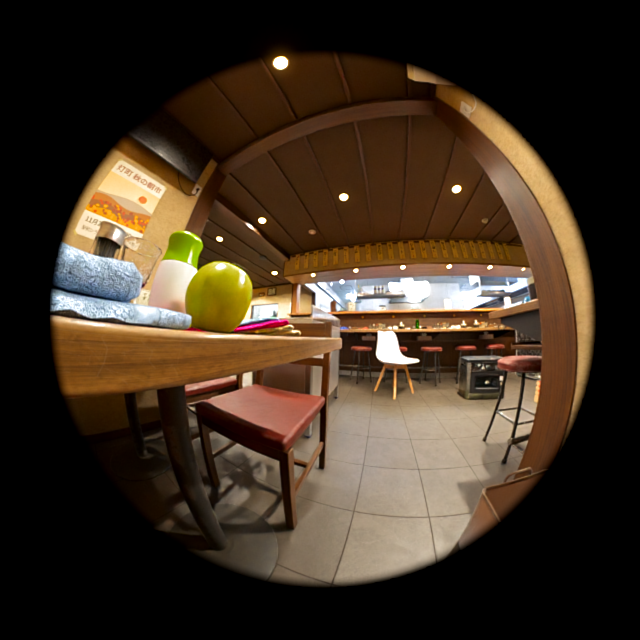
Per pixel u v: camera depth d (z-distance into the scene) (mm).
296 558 170
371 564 140
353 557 173
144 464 330
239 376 859
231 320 173
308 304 4563
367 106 551
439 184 1202
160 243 742
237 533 217
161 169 572
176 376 68
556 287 213
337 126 796
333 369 1513
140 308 70
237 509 321
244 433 366
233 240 2496
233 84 342
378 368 2678
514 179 253
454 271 2327
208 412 422
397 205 1670
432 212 1656
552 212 159
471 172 903
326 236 2493
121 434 404
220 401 511
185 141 572
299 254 3060
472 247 1956
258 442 351
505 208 1117
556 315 220
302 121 700
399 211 1770
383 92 454
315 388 1039
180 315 107
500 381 1088
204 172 916
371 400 1602
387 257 2476
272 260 3366
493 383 1257
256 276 4305
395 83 363
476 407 1048
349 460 695
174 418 205
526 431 469
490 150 287
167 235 779
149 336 56
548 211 173
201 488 200
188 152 638
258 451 359
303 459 701
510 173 257
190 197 874
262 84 397
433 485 419
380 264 2503
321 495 457
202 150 735
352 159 1123
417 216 1796
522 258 1576
